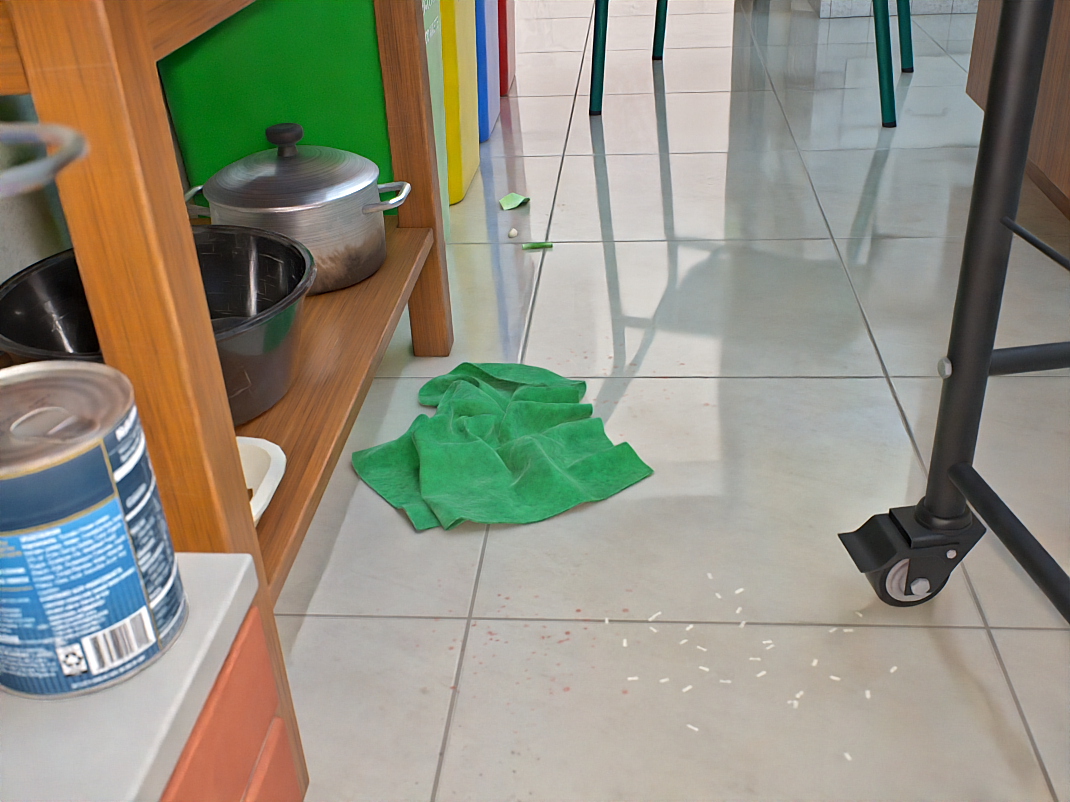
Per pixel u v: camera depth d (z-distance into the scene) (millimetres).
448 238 1604
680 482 1036
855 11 2795
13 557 423
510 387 1204
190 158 1367
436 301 1244
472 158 1807
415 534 985
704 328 1313
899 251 1487
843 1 2780
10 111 1157
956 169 1762
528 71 2460
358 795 736
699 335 1298
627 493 1025
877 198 1665
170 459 571
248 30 1274
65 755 433
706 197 1704
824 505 994
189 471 574
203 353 564
